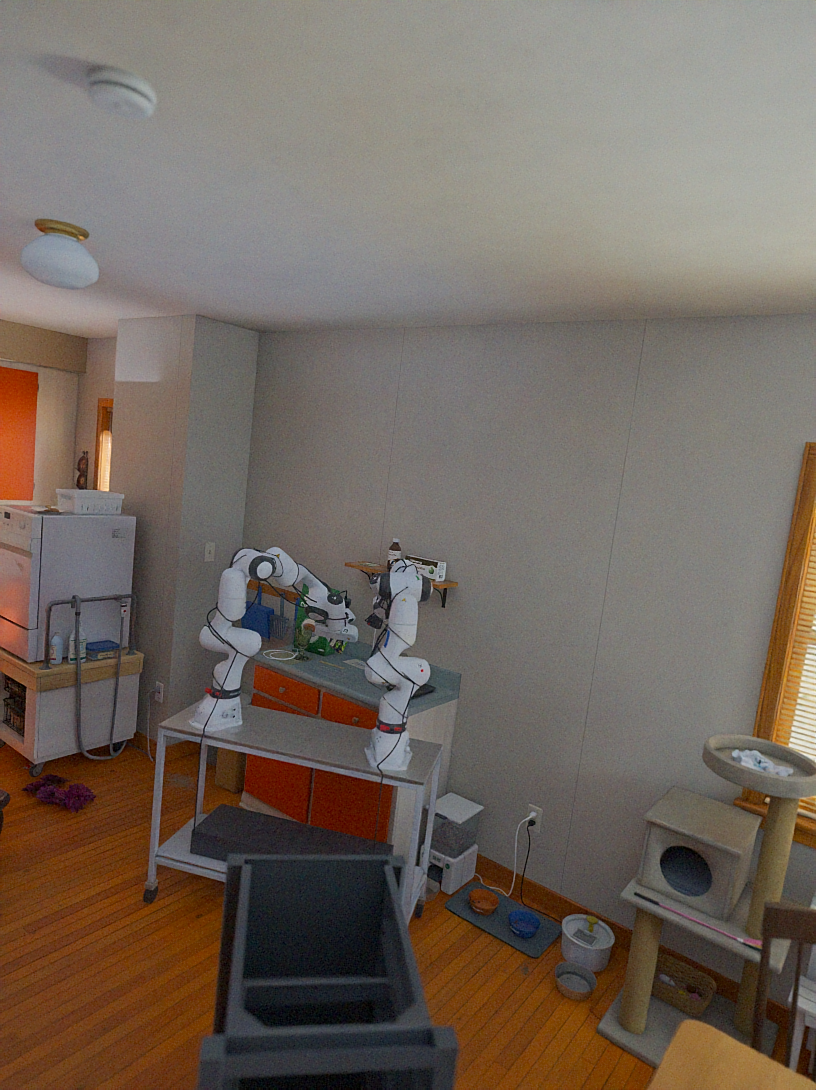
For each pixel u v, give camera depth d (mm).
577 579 2961
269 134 1507
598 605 2908
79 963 2478
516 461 3118
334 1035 1240
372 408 3616
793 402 2449
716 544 2619
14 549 3726
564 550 2992
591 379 2894
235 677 2822
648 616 2783
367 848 2839
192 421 3860
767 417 2501
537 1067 2258
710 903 2301
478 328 3215
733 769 2164
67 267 2326
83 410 5373
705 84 1145
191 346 3797
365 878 1808
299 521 3971
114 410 4285
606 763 2909
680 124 1277
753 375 2524
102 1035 2195
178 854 2823
